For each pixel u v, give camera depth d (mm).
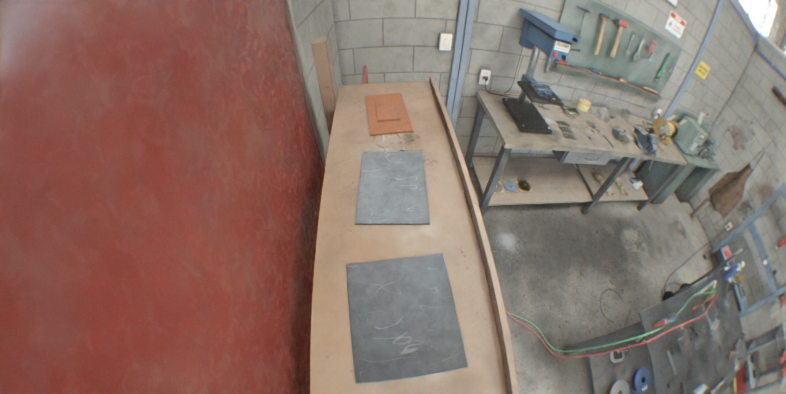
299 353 548
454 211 514
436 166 582
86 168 100
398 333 385
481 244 460
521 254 2000
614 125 1665
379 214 505
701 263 1827
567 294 1793
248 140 386
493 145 2280
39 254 55
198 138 253
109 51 95
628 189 2145
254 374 333
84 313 89
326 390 336
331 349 372
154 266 179
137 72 136
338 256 460
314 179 824
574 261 1950
